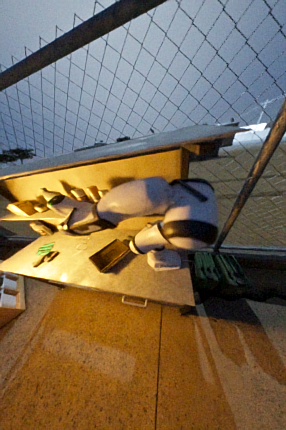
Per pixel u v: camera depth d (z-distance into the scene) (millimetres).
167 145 182
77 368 838
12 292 1355
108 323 1038
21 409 728
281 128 464
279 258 1062
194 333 897
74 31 385
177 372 755
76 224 309
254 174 613
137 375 769
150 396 696
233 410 622
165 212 246
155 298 539
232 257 1029
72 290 1369
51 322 1117
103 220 262
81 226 295
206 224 169
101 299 1227
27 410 721
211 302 1051
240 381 691
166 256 636
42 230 1132
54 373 835
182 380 726
